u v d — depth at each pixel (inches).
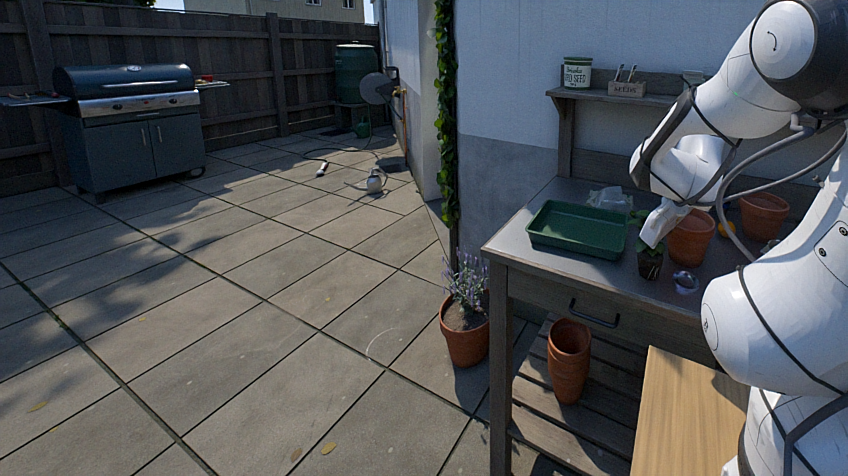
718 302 13.68
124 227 89.76
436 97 107.09
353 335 59.81
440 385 51.72
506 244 35.88
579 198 47.09
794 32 9.93
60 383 50.11
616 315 30.91
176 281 71.15
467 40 61.29
